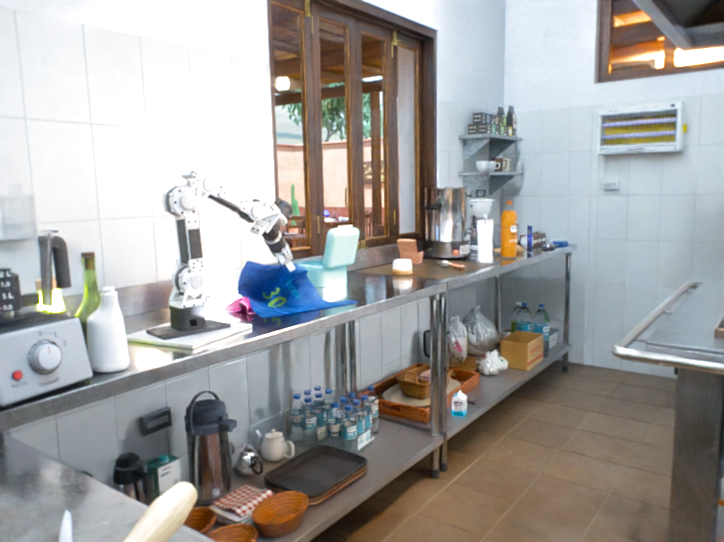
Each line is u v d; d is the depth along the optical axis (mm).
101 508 780
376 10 3082
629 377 3999
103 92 1911
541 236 4059
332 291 2385
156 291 2077
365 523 2329
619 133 3953
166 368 1434
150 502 1876
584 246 4196
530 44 4243
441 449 2717
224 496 2079
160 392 2164
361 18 3077
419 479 2669
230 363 2426
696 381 1512
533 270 4442
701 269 3779
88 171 1889
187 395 2262
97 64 1889
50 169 1794
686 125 3715
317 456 2400
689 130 3720
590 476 2662
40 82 1754
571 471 2712
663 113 3777
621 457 2839
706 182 3700
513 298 4569
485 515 2366
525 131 4343
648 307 3995
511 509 2406
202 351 1534
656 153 3847
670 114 3755
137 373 1371
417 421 2819
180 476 2084
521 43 4281
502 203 4533
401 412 2863
